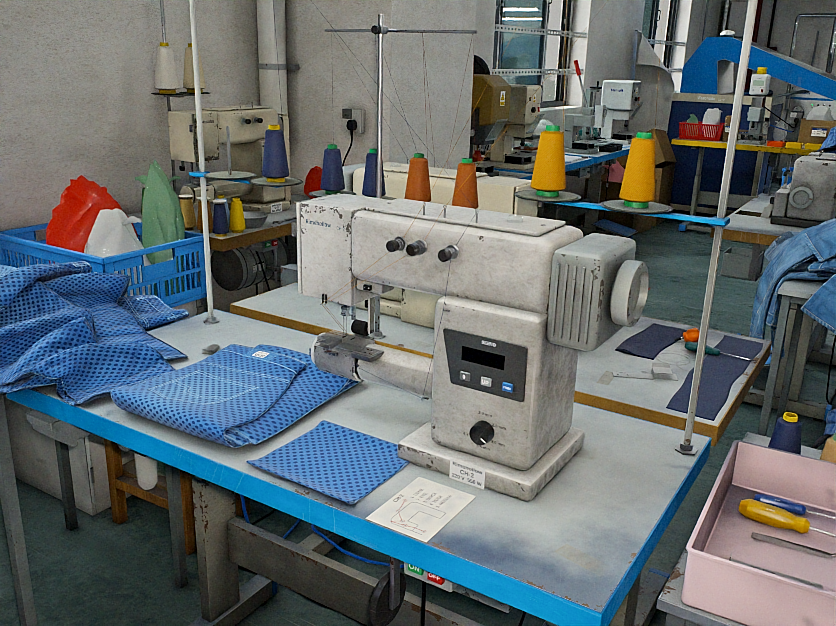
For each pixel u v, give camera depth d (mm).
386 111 3026
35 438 2502
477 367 1159
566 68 6321
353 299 1302
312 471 1219
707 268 5544
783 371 3245
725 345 1813
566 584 979
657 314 4514
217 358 1567
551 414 1200
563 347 1188
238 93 3217
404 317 1907
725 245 6251
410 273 1212
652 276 5300
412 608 1622
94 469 2384
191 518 2240
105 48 2669
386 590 1212
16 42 2411
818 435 3099
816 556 1147
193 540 2265
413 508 1132
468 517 1115
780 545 1170
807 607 960
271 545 1813
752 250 3366
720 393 1551
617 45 6808
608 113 6055
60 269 1815
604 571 1006
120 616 2012
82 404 1430
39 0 2446
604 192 6544
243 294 3467
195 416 1283
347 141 3159
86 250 2259
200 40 3002
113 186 2800
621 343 1806
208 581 1865
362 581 1682
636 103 5998
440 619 1587
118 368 1528
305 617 2027
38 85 2495
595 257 1042
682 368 1675
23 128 2481
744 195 6677
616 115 6026
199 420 1274
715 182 7117
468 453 1219
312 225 1300
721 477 1196
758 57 6701
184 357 1645
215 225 2534
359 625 2004
